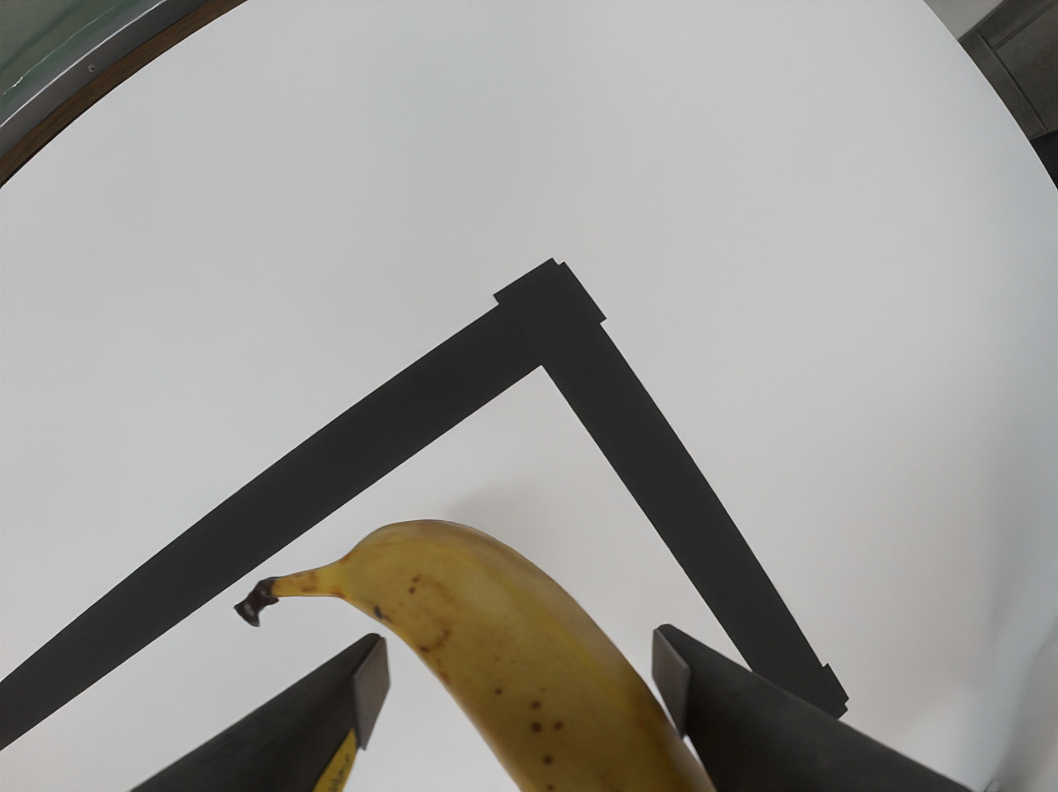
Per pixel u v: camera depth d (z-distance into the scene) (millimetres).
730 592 208
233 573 188
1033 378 244
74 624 175
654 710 91
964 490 228
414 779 185
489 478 205
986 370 239
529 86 228
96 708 170
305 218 209
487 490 204
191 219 204
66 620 174
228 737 55
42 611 173
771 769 52
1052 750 218
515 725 86
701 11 246
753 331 224
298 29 220
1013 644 222
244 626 186
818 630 211
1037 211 264
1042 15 558
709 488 213
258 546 191
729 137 236
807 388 224
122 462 188
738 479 215
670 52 239
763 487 216
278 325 203
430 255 213
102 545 182
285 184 210
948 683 215
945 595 220
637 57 236
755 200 233
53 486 182
